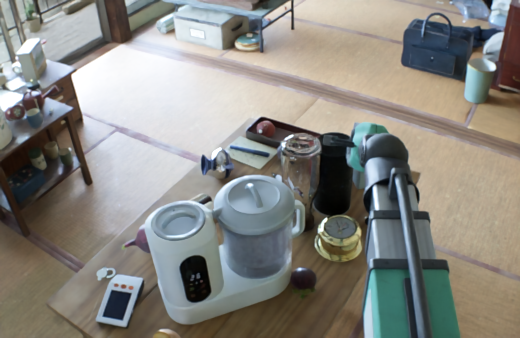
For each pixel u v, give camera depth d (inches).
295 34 152.35
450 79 128.20
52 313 77.47
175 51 147.69
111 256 49.71
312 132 62.51
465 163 101.37
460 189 95.38
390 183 26.58
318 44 146.28
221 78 133.07
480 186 95.69
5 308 78.21
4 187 83.10
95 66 143.70
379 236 24.57
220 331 42.55
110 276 47.61
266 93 125.92
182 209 40.30
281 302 44.62
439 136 108.97
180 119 118.92
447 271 22.29
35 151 94.97
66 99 114.51
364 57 138.90
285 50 144.04
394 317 20.53
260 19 136.96
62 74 111.29
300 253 48.96
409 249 21.98
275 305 44.40
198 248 37.99
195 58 143.25
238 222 39.02
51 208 97.04
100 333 42.67
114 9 147.21
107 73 139.65
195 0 144.79
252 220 38.88
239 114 119.15
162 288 41.56
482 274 79.12
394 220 25.34
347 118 115.82
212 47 147.21
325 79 130.05
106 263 49.01
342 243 46.79
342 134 50.37
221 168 55.83
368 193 28.78
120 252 50.09
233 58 141.66
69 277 83.27
